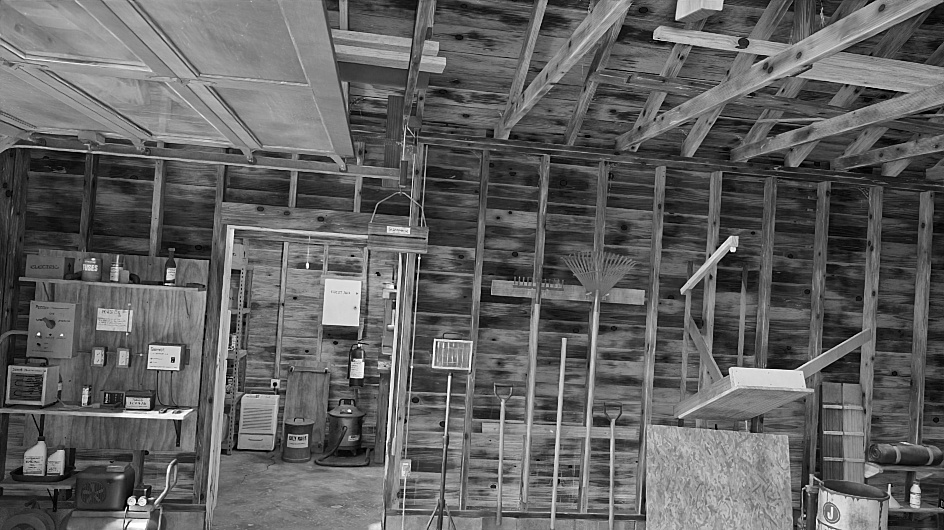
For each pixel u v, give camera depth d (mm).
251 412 6586
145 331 4146
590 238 4643
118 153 3482
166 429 4154
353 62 3290
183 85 2288
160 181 4188
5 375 4061
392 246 3848
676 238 4721
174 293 4171
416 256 4481
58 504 4084
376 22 3829
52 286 4076
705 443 4508
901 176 4958
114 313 4123
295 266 7063
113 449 4217
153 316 4153
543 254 4499
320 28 1733
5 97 2744
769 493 4388
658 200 4614
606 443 4636
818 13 3803
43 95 2681
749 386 3869
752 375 3951
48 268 3912
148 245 4263
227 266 4233
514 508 4512
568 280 4620
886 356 4922
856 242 4903
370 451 6906
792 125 4572
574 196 4631
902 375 4940
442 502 4116
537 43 3965
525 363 4570
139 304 4144
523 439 4530
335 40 2976
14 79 2465
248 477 5771
